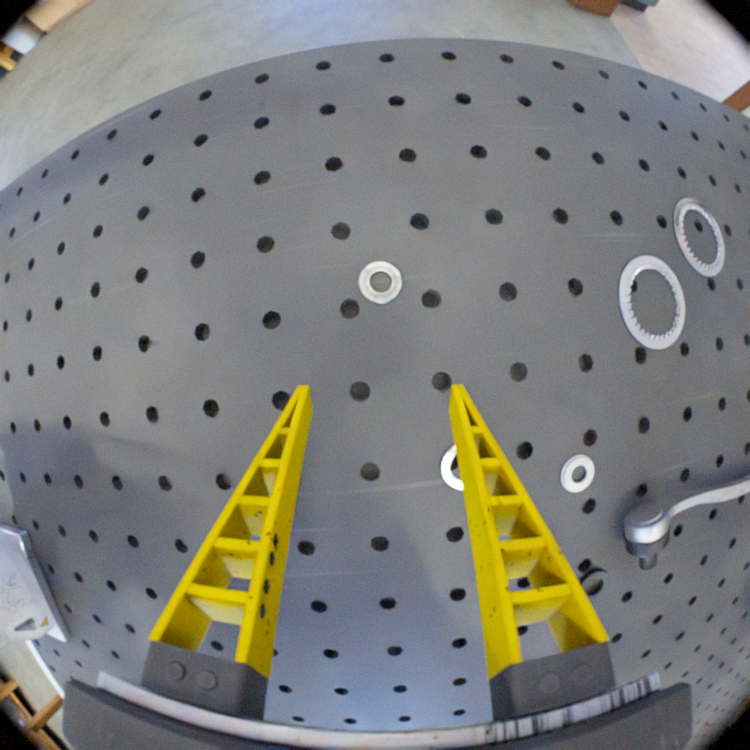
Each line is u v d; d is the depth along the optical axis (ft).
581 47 3.245
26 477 0.848
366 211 0.779
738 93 1.459
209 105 0.784
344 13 3.376
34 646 0.901
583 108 0.746
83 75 3.558
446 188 0.770
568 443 0.776
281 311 0.793
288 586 0.815
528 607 0.230
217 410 0.847
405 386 0.788
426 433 0.789
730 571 0.759
